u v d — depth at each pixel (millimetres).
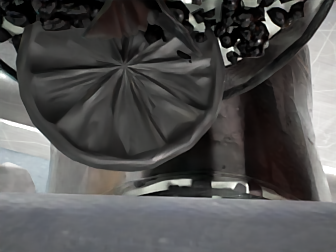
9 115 351
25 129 349
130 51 179
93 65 177
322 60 359
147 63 178
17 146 354
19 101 360
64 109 175
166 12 160
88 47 177
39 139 352
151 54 180
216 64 181
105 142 176
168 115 179
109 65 178
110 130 176
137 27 156
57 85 176
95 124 176
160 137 177
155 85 178
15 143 353
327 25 351
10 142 352
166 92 179
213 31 182
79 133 176
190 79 181
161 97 179
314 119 374
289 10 180
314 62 360
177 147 177
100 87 176
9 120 348
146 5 159
